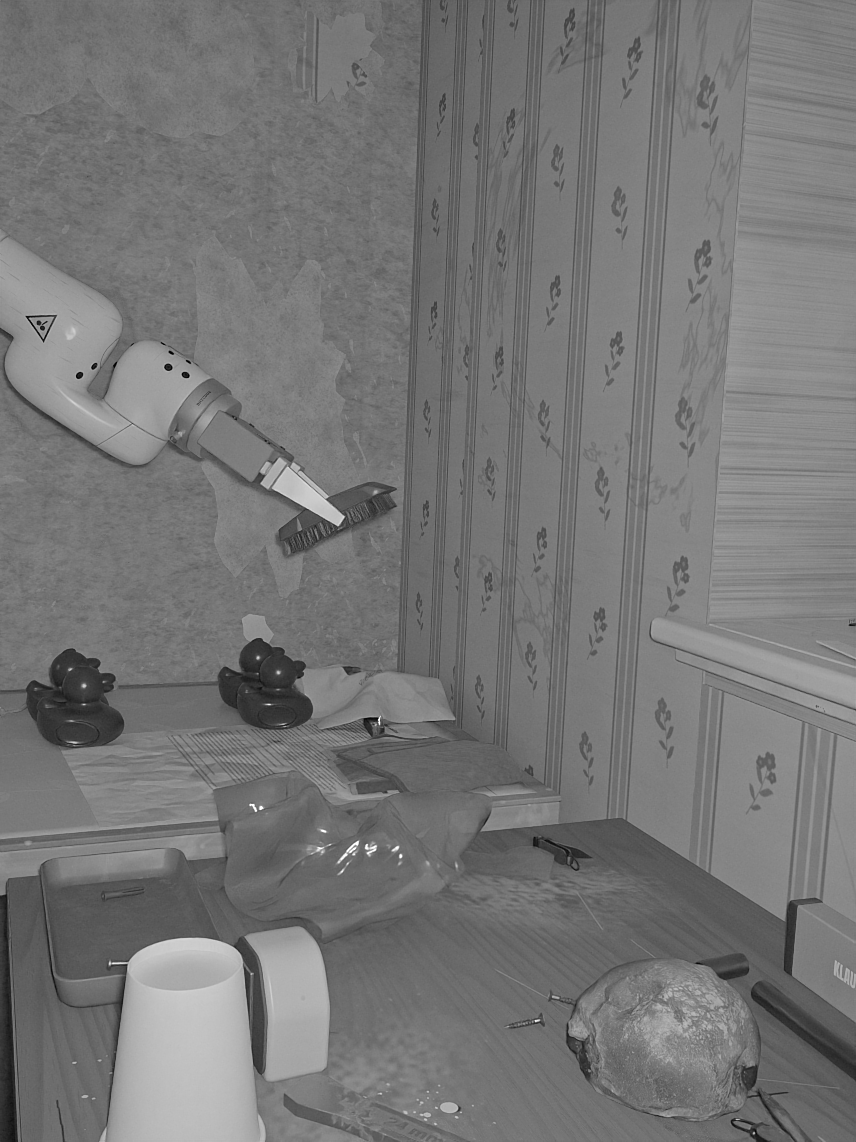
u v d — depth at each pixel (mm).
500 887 884
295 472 1106
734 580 950
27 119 1388
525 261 1256
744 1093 600
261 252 1511
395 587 1643
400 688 1392
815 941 732
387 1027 671
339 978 728
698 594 955
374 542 1623
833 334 953
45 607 1471
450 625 1467
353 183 1543
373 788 1091
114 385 1119
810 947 737
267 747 1238
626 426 1061
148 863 873
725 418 925
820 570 981
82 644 1494
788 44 900
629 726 1060
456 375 1442
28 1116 572
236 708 1387
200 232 1479
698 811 958
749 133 898
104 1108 581
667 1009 593
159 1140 517
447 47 1461
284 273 1526
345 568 1612
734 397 926
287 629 1593
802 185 922
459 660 1440
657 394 1011
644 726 1035
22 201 1398
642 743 1039
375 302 1576
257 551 1562
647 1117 593
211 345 1503
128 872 867
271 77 1486
